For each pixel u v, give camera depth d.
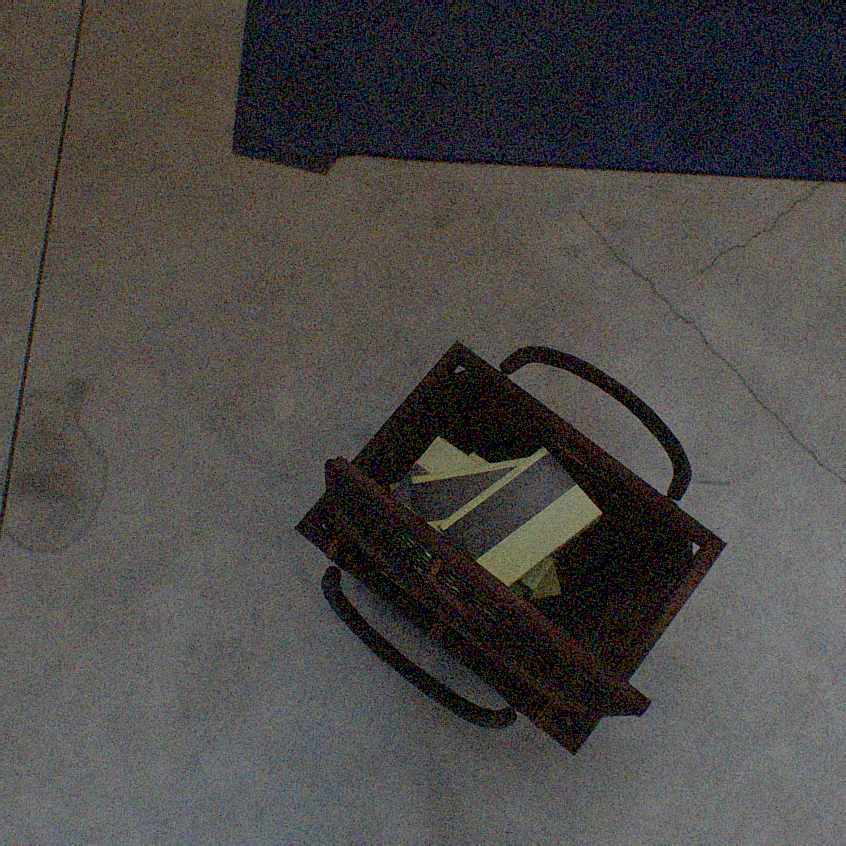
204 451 1.306
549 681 0.879
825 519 1.320
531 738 1.221
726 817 1.205
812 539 1.311
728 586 1.287
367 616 1.254
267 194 1.420
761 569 1.296
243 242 1.397
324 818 1.183
